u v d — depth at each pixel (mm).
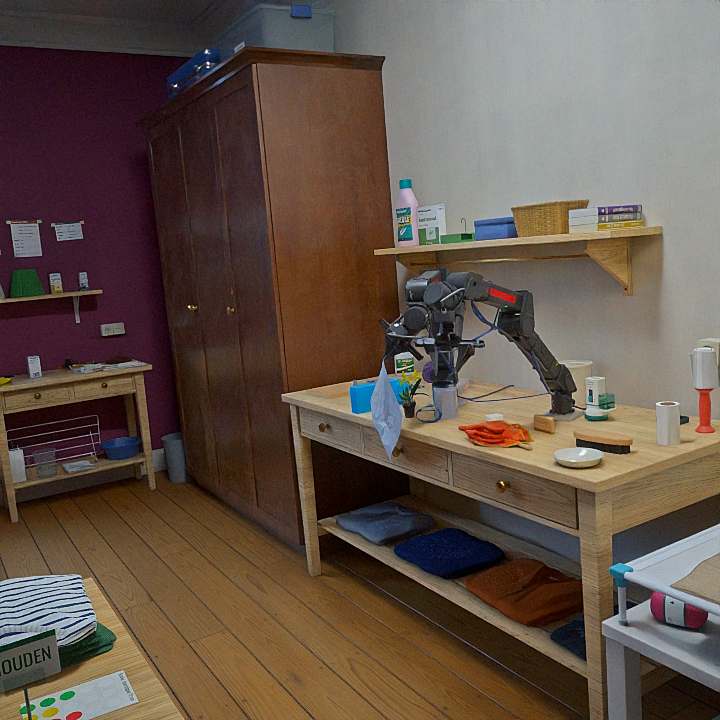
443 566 2475
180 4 4203
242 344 3412
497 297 1952
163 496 4300
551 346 2580
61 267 4445
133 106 4583
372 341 3279
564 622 2114
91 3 4073
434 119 2936
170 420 4871
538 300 2600
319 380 3156
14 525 4009
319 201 3085
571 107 2354
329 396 2811
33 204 4337
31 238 4345
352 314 3214
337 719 2111
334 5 3425
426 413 2435
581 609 2163
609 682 1602
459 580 2432
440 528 2890
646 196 2169
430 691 2207
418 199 3101
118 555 3464
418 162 3064
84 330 4544
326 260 3125
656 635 1518
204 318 3796
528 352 2099
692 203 2049
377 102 3190
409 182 2958
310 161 3048
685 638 1499
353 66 3111
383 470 3368
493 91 2636
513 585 2291
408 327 2104
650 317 2219
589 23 2249
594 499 1673
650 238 2179
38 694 982
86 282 4462
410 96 3045
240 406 3527
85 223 4495
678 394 2176
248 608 2829
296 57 2961
